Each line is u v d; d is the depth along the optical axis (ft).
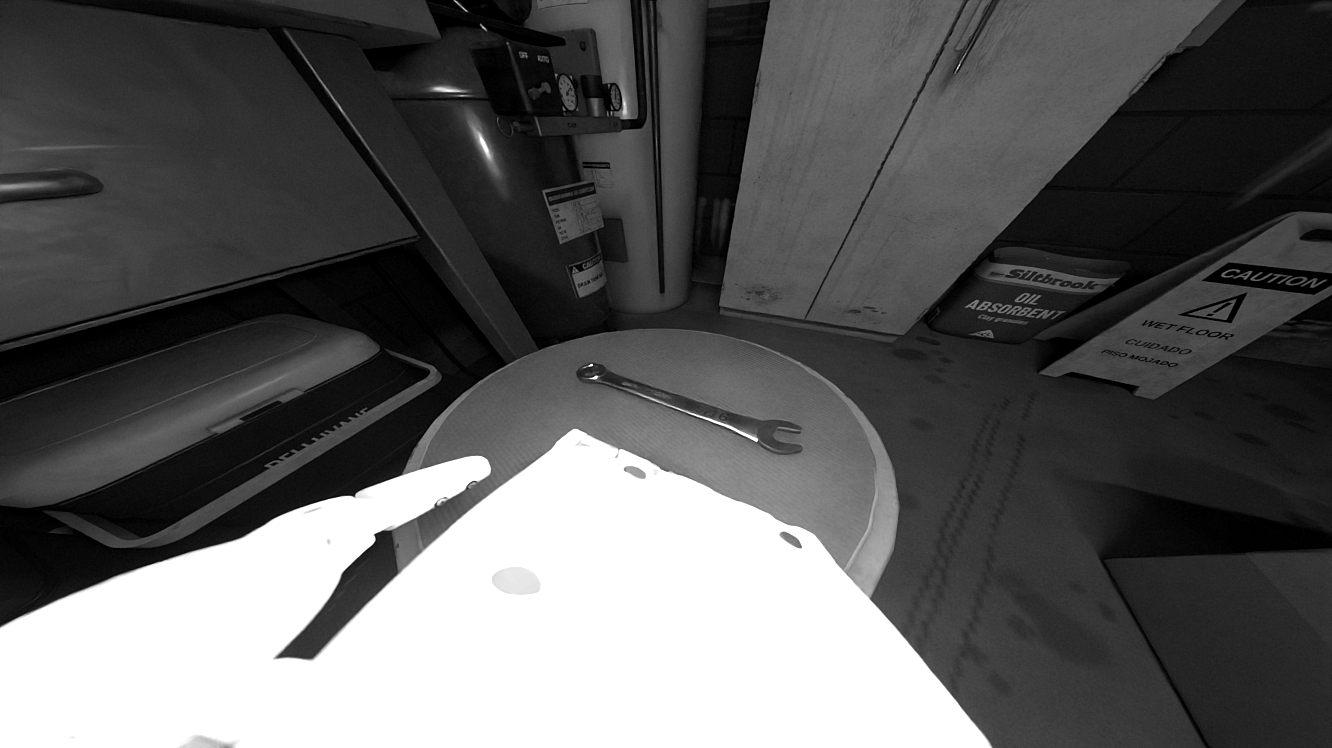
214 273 0.675
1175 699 1.587
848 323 3.999
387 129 0.853
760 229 3.402
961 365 3.747
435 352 3.351
